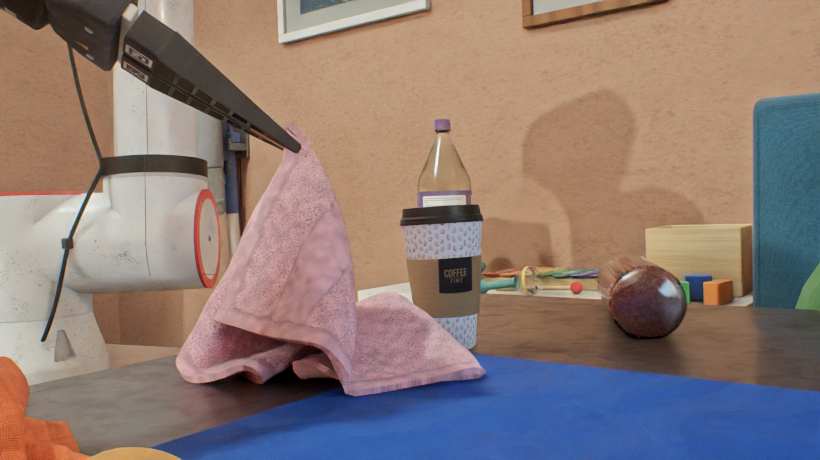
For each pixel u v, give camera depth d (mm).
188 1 863
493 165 1632
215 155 2024
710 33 1340
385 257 1834
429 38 1722
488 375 470
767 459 303
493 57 1619
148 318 2480
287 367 478
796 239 960
